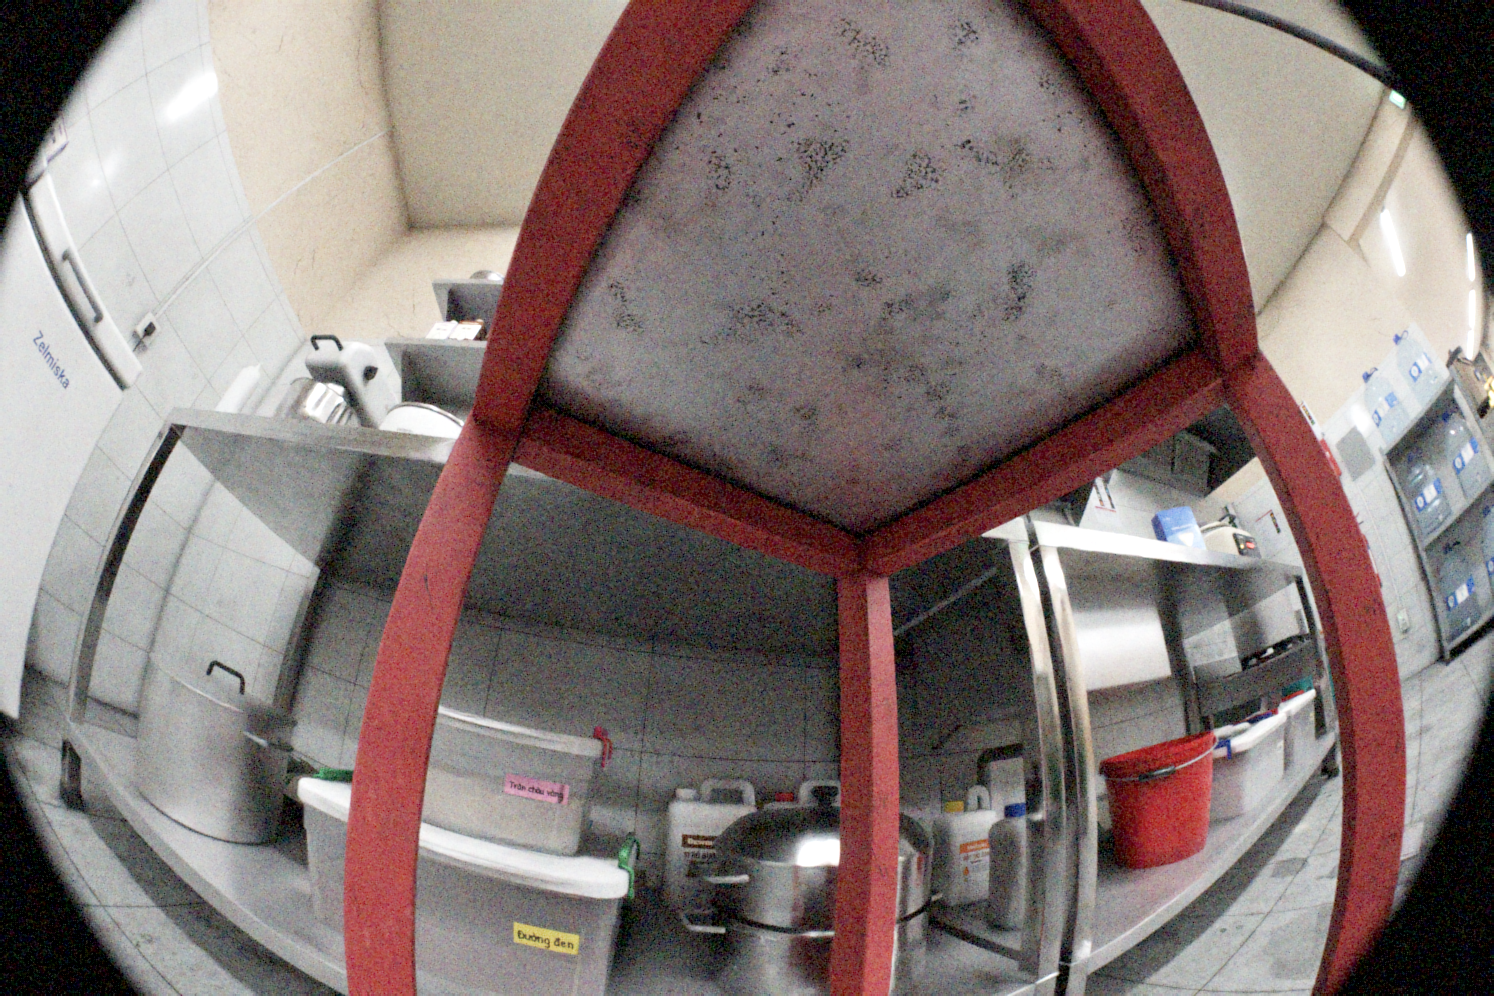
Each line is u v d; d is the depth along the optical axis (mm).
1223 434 1870
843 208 177
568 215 152
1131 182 130
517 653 1027
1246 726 606
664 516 349
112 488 485
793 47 117
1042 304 202
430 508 221
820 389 276
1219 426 1903
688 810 754
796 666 1141
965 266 193
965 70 113
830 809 519
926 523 369
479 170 1791
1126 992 228
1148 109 80
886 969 227
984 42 101
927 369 254
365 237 1635
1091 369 233
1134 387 233
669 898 648
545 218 152
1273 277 1488
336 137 1122
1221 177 86
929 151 147
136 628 562
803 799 838
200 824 205
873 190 167
